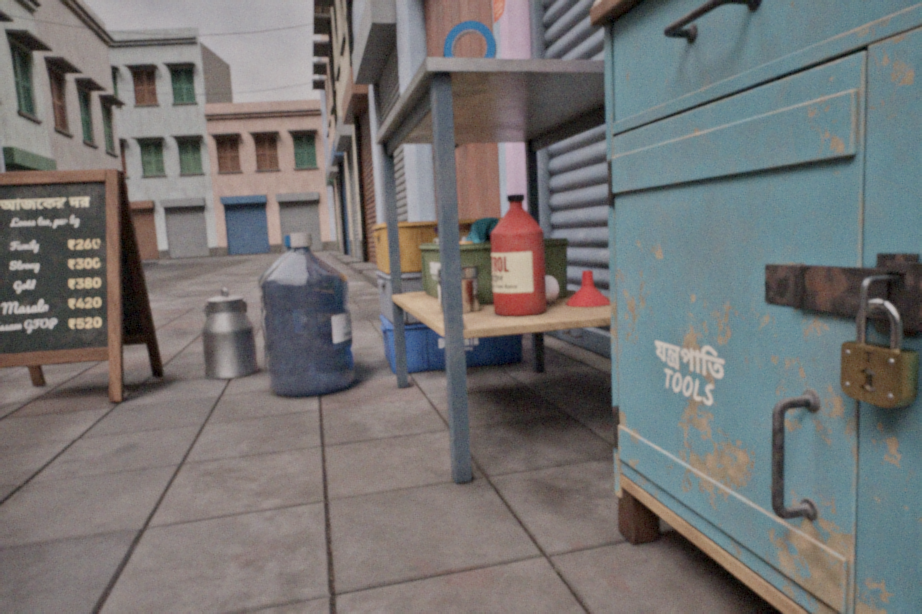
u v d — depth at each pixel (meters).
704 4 0.576
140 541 0.976
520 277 1.217
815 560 0.535
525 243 1.211
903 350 0.427
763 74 0.558
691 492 0.711
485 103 1.313
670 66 0.700
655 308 0.765
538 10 2.514
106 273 1.908
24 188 1.910
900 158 0.436
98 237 1.918
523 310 1.225
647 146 0.754
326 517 1.032
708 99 0.635
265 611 0.768
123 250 2.057
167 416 1.691
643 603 0.747
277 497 1.111
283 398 1.817
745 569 0.635
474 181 3.713
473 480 1.143
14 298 1.867
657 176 0.729
